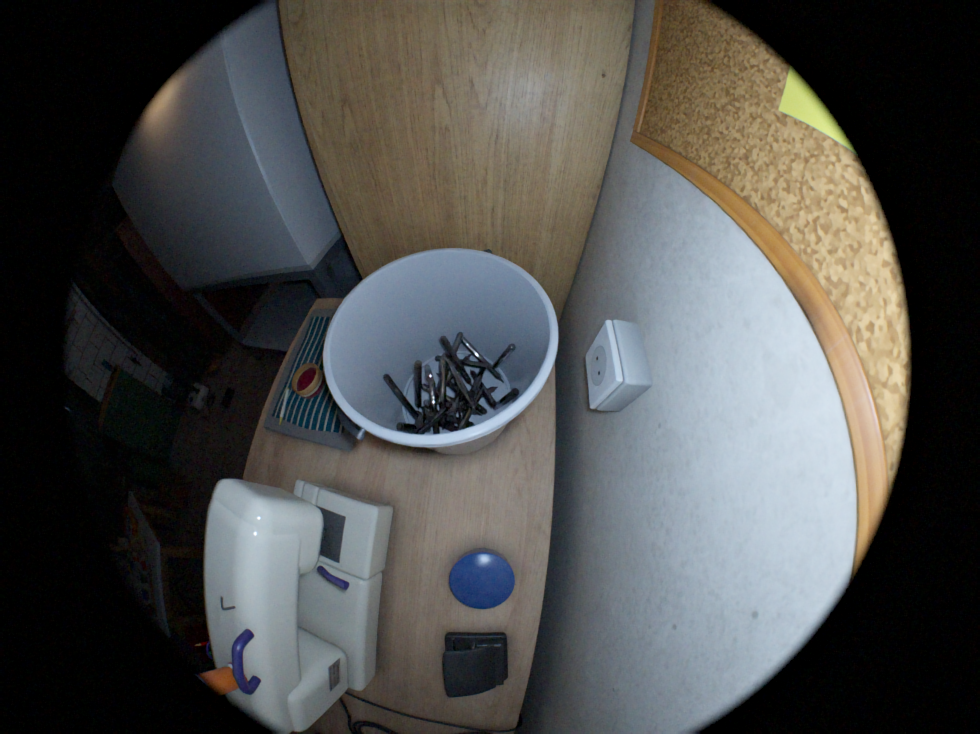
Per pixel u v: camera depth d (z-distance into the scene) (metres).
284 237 0.497
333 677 0.107
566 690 0.145
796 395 0.063
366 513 0.299
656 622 0.106
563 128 0.280
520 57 0.180
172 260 0.491
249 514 0.129
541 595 0.296
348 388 0.265
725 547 0.084
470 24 0.130
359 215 0.460
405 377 0.481
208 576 0.075
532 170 0.360
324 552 0.259
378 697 0.148
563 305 0.657
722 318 0.131
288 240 0.507
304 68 0.145
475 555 0.303
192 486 0.859
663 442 0.195
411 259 0.336
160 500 0.677
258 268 0.597
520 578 0.315
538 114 0.266
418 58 0.182
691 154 0.119
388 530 0.339
